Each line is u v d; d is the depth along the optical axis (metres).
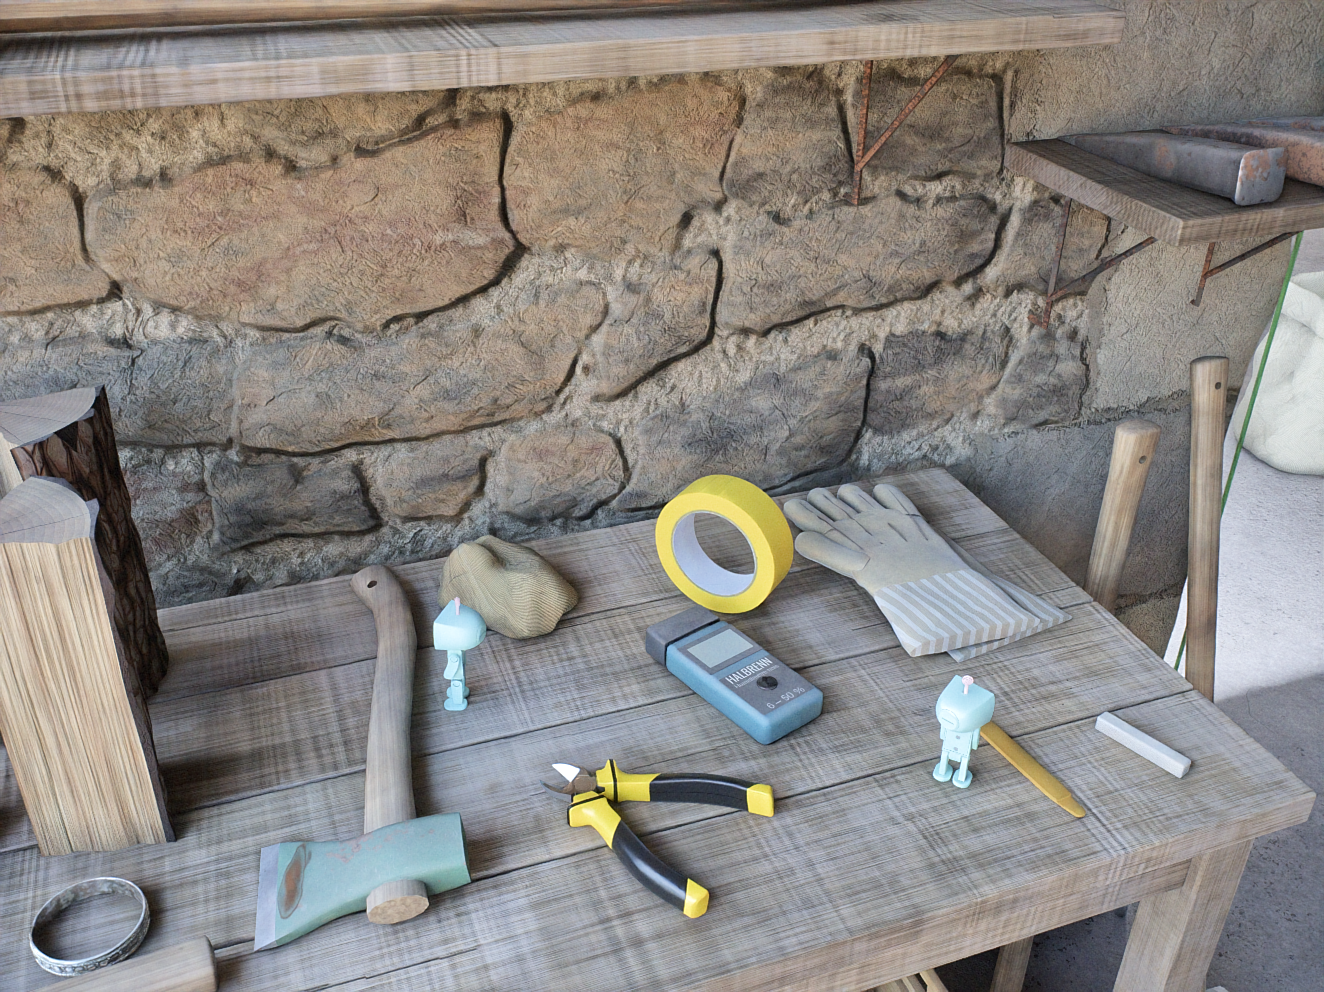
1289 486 2.871
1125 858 0.832
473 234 1.012
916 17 0.837
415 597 1.066
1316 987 1.698
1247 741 0.926
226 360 1.000
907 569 1.068
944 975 1.705
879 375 1.243
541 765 0.892
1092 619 1.054
